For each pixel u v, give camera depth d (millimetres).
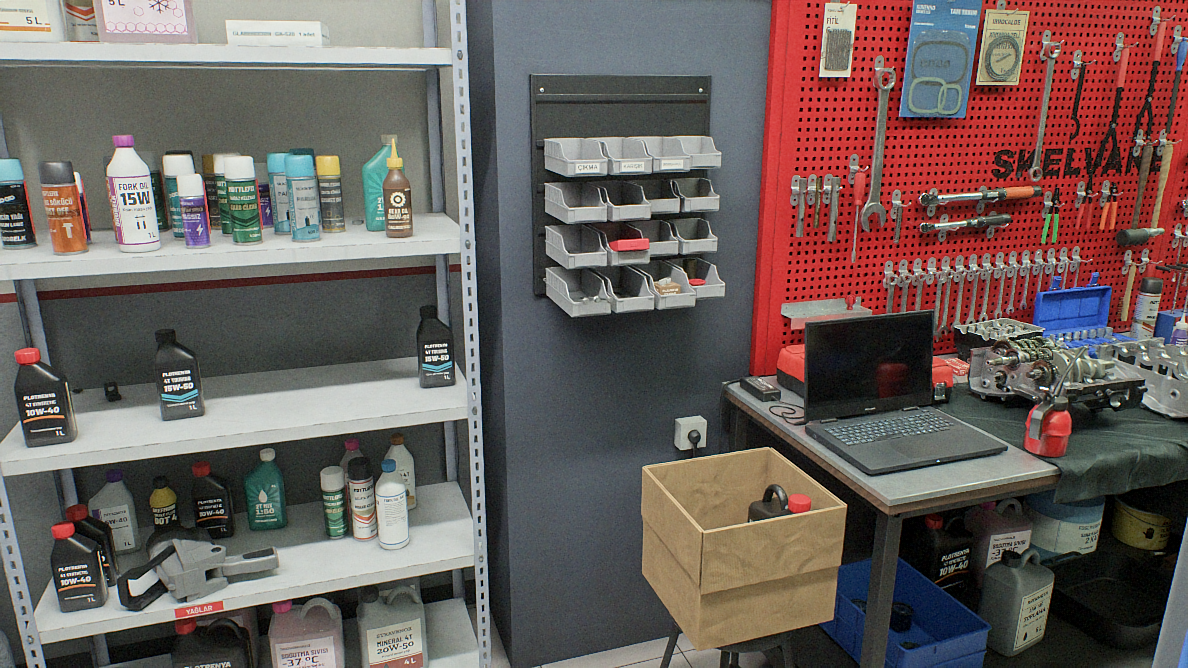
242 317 2357
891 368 2141
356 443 2381
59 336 2216
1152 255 2903
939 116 2412
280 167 1981
